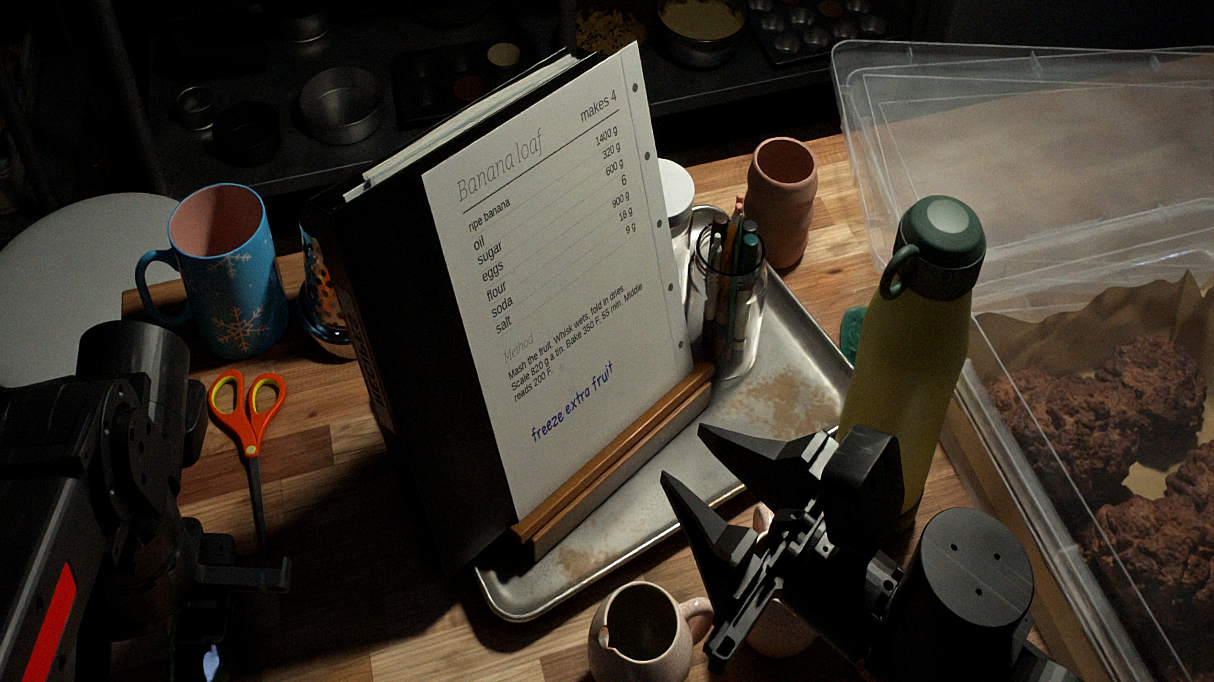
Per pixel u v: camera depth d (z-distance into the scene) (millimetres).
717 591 651
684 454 1020
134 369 586
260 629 904
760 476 678
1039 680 578
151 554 578
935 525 557
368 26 2636
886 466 571
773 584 628
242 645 895
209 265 1001
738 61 2582
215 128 2313
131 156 2716
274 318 1083
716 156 2766
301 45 2581
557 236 883
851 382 909
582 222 898
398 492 992
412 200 784
